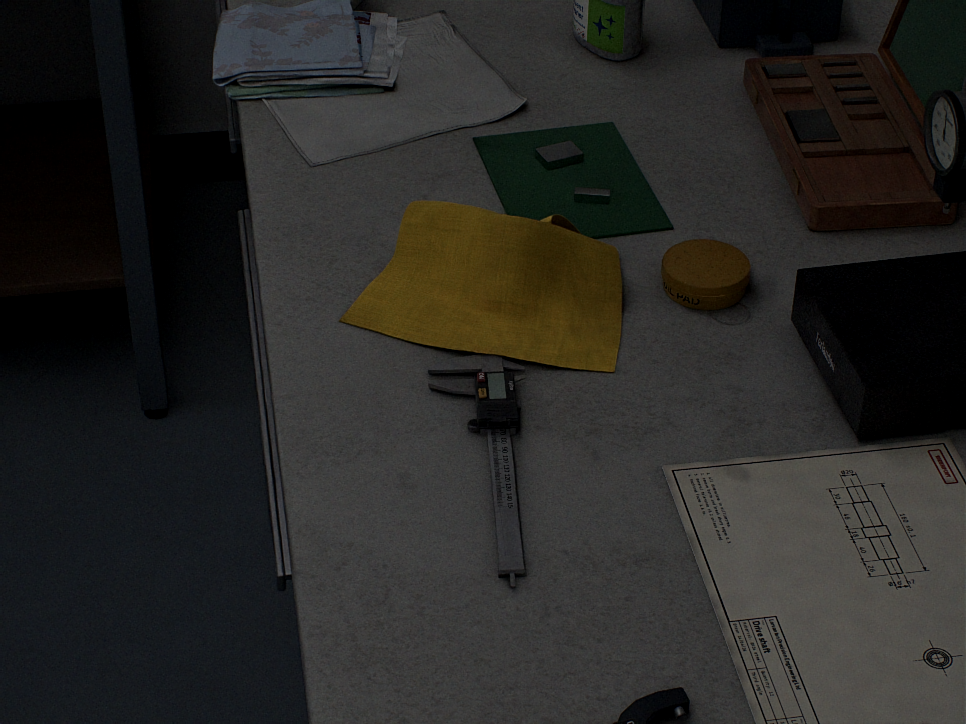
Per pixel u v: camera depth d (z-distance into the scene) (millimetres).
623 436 1353
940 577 1236
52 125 3099
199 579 2532
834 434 1356
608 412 1375
